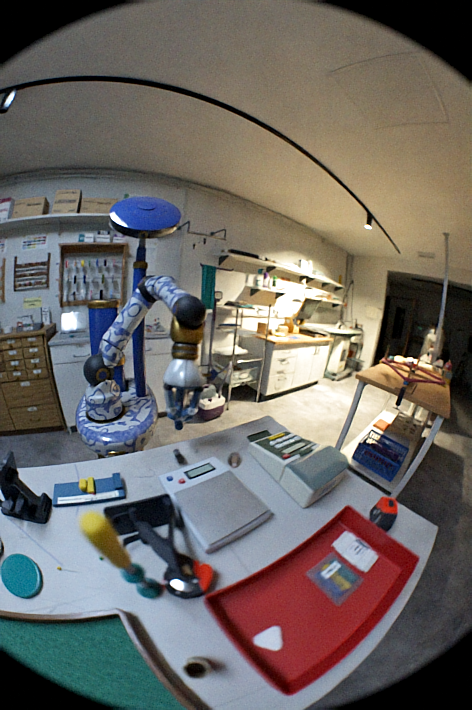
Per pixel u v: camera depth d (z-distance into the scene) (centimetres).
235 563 22.4
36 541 16.0
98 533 8.7
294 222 268.6
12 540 13.1
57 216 113.2
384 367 142.6
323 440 187.1
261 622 12.0
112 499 30.4
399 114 31.2
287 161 125.6
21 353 117.4
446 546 45.1
